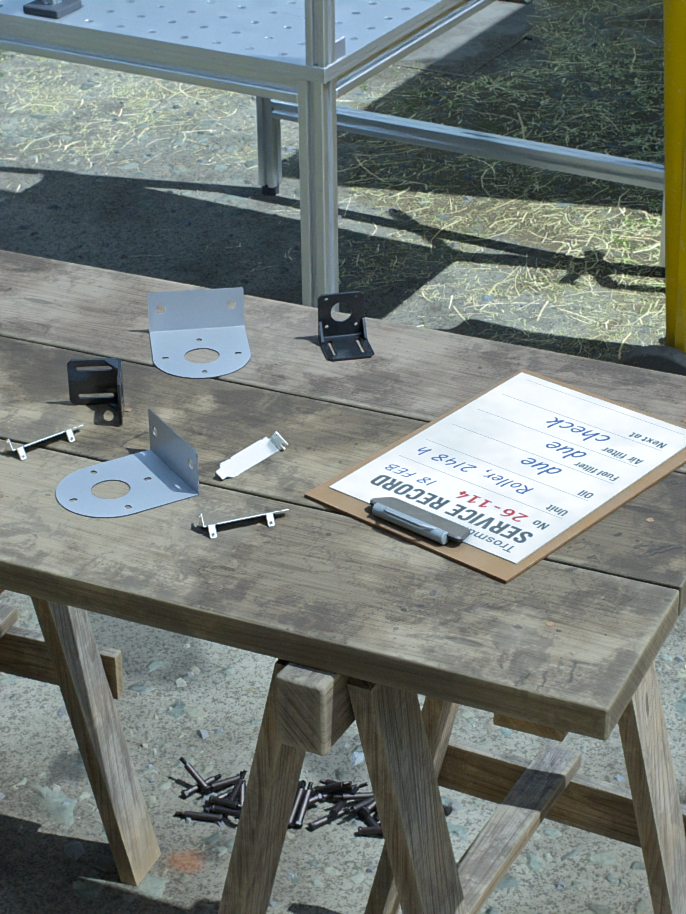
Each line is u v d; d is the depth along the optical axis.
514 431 2.078
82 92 5.364
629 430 2.077
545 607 1.818
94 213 4.687
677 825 2.393
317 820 2.850
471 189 4.781
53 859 2.804
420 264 4.432
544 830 2.843
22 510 1.969
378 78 5.428
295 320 2.311
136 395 2.164
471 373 2.198
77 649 2.647
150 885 2.757
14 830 2.856
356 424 2.105
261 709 3.087
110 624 3.282
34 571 1.884
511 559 1.875
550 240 4.531
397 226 4.605
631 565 1.874
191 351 2.249
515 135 5.069
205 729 3.046
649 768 2.322
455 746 2.519
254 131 5.112
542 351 2.239
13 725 3.060
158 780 2.946
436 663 1.748
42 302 2.358
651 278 4.358
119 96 5.335
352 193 4.769
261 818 1.934
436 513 1.945
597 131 5.085
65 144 5.052
